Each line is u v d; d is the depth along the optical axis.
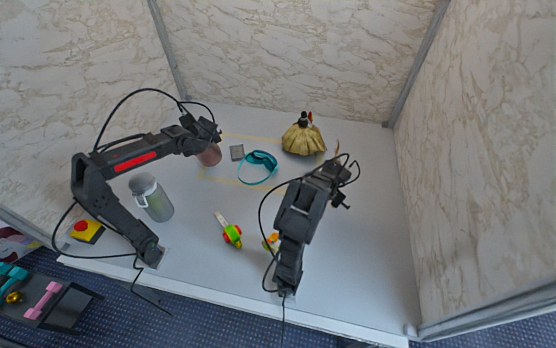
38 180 0.789
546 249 0.393
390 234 0.912
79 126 0.894
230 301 0.758
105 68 0.960
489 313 0.449
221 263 0.834
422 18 0.962
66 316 1.424
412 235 0.881
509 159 0.498
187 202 1.001
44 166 0.800
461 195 0.636
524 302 0.385
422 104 0.983
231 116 1.400
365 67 1.149
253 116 1.401
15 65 0.684
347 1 0.973
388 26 1.006
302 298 0.763
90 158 0.536
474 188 0.590
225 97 1.454
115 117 1.044
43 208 0.818
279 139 1.268
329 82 1.243
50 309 1.239
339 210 0.981
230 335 1.422
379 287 0.786
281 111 1.437
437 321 0.602
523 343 1.407
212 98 1.480
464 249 0.590
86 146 0.934
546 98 0.437
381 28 1.017
